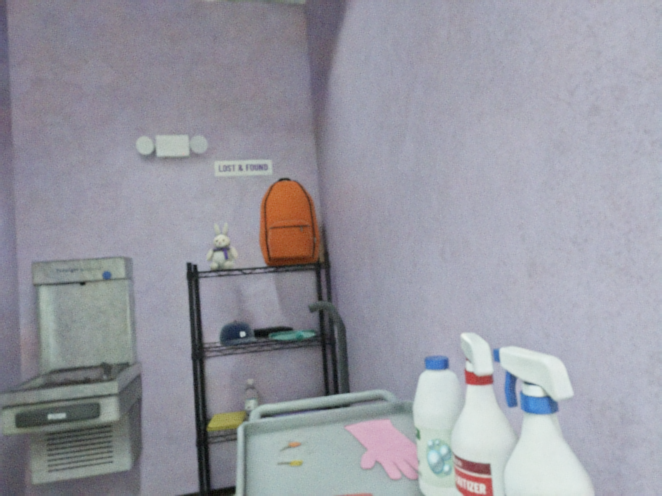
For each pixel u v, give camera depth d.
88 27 2.354
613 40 0.539
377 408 1.156
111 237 2.307
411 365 1.274
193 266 2.337
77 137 2.308
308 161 2.529
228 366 2.373
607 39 0.547
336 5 1.862
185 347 2.339
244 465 0.906
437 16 0.981
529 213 0.714
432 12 1.004
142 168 2.358
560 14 0.621
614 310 0.563
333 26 1.938
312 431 1.084
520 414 0.773
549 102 0.653
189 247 2.376
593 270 0.592
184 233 2.376
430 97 1.041
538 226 0.695
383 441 0.976
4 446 2.000
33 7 2.310
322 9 2.135
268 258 2.224
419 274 1.173
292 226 2.206
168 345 2.324
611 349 0.571
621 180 0.540
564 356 0.657
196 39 2.456
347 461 0.899
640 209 0.517
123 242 2.316
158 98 2.397
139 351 2.296
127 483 2.245
